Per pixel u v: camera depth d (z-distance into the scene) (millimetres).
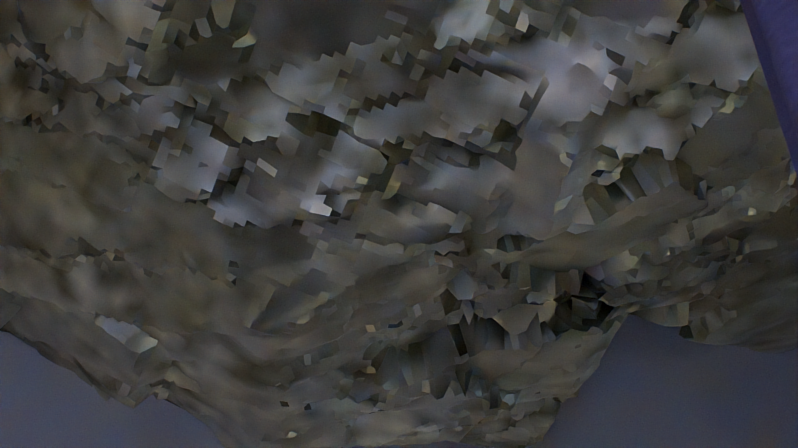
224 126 94
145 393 111
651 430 130
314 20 92
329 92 93
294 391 105
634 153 92
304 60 93
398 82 92
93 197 99
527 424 116
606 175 94
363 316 100
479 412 110
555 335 105
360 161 94
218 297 99
